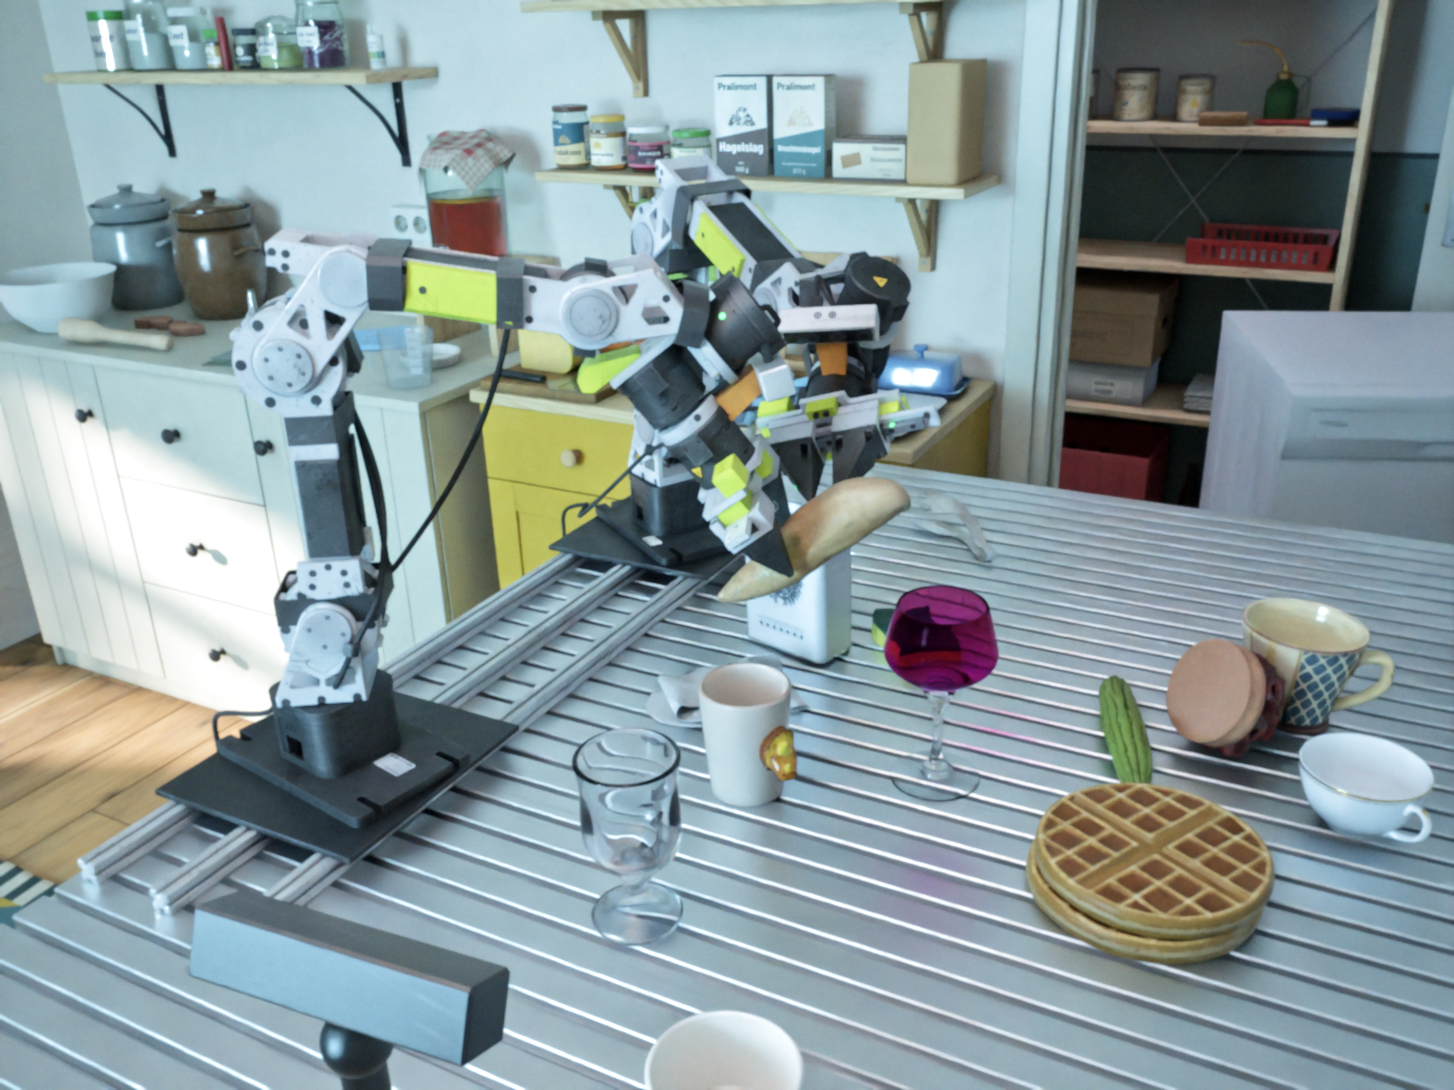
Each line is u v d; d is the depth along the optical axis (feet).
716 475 3.363
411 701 4.110
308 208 9.996
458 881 3.397
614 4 7.389
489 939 3.205
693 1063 2.670
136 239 10.102
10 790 9.186
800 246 8.127
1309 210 11.148
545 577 5.060
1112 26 11.358
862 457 3.746
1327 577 4.961
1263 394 8.125
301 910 1.594
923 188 6.921
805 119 7.307
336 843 3.423
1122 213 11.895
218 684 9.835
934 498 5.469
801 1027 2.881
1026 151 7.212
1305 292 11.402
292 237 3.237
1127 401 11.606
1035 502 5.774
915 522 5.537
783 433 3.883
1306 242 11.251
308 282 3.149
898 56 7.397
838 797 3.700
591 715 4.166
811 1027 2.880
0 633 11.205
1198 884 3.106
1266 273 10.458
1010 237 7.472
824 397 3.865
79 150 11.004
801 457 3.815
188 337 9.442
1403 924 3.135
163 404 8.916
